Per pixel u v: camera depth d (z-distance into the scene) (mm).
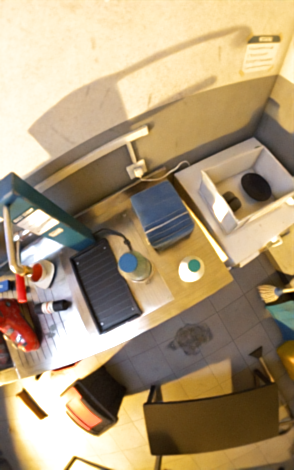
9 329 582
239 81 544
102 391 1038
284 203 776
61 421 1145
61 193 638
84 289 727
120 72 368
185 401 921
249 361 1221
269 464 782
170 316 669
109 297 708
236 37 370
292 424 901
